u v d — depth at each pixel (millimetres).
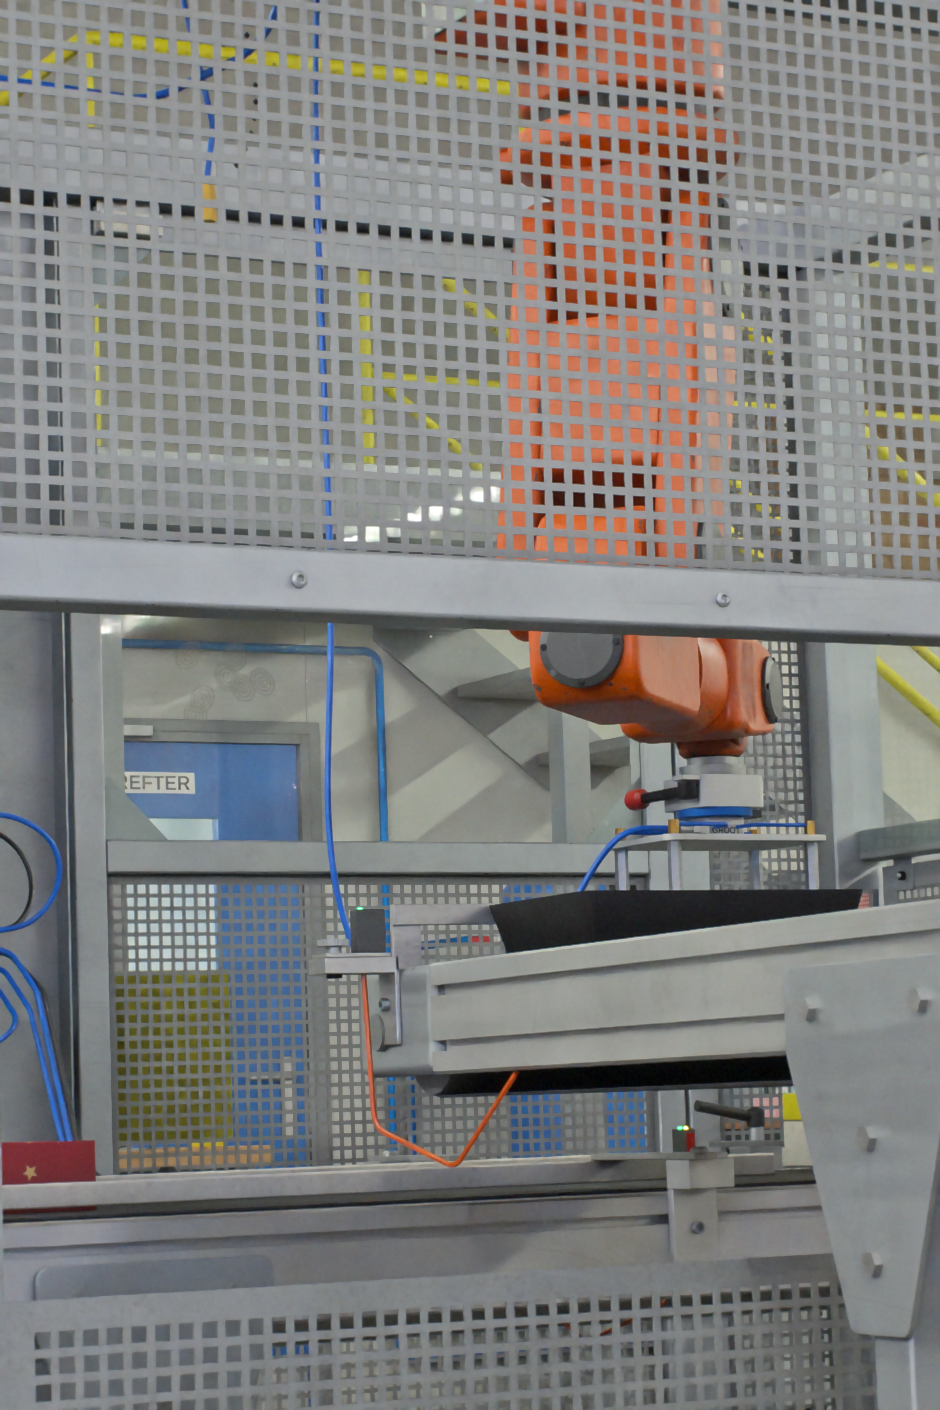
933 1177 1897
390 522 2168
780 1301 2235
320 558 2095
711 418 2997
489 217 4314
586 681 2870
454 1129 4199
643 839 3219
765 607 2243
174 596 2047
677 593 2213
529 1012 2372
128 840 4030
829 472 4512
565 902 2525
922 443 2369
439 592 2131
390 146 2200
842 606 2272
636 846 3249
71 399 4061
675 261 2292
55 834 4024
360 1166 2950
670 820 3196
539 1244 2608
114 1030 4007
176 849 4056
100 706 4032
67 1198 2561
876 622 2283
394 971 2569
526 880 4286
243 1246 2507
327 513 3229
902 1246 1923
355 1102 10148
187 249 2124
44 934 4003
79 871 3995
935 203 2399
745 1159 2829
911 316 2378
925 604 2303
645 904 2517
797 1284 2242
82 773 4011
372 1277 2540
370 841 4180
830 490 4509
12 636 4028
